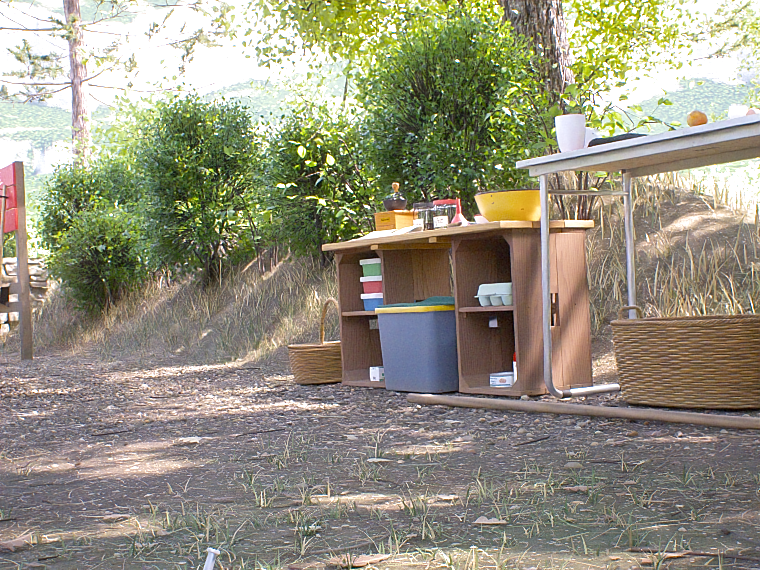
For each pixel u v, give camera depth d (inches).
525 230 128.58
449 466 79.05
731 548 49.85
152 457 92.01
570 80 329.08
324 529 59.34
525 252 128.47
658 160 122.18
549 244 130.62
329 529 59.27
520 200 133.31
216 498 69.26
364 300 156.73
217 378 194.34
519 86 199.87
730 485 65.84
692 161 121.41
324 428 107.69
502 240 139.47
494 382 134.09
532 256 129.05
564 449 84.02
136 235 324.23
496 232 129.77
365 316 160.54
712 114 798.92
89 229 351.69
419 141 207.27
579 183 189.44
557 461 78.76
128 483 78.69
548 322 120.83
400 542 55.00
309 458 86.71
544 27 324.16
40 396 171.06
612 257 181.54
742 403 102.76
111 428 117.84
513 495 66.28
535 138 224.37
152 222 311.87
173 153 294.06
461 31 206.30
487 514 60.94
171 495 72.54
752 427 87.89
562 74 325.63
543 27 324.14
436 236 136.40
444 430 100.64
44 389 186.81
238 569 51.33
